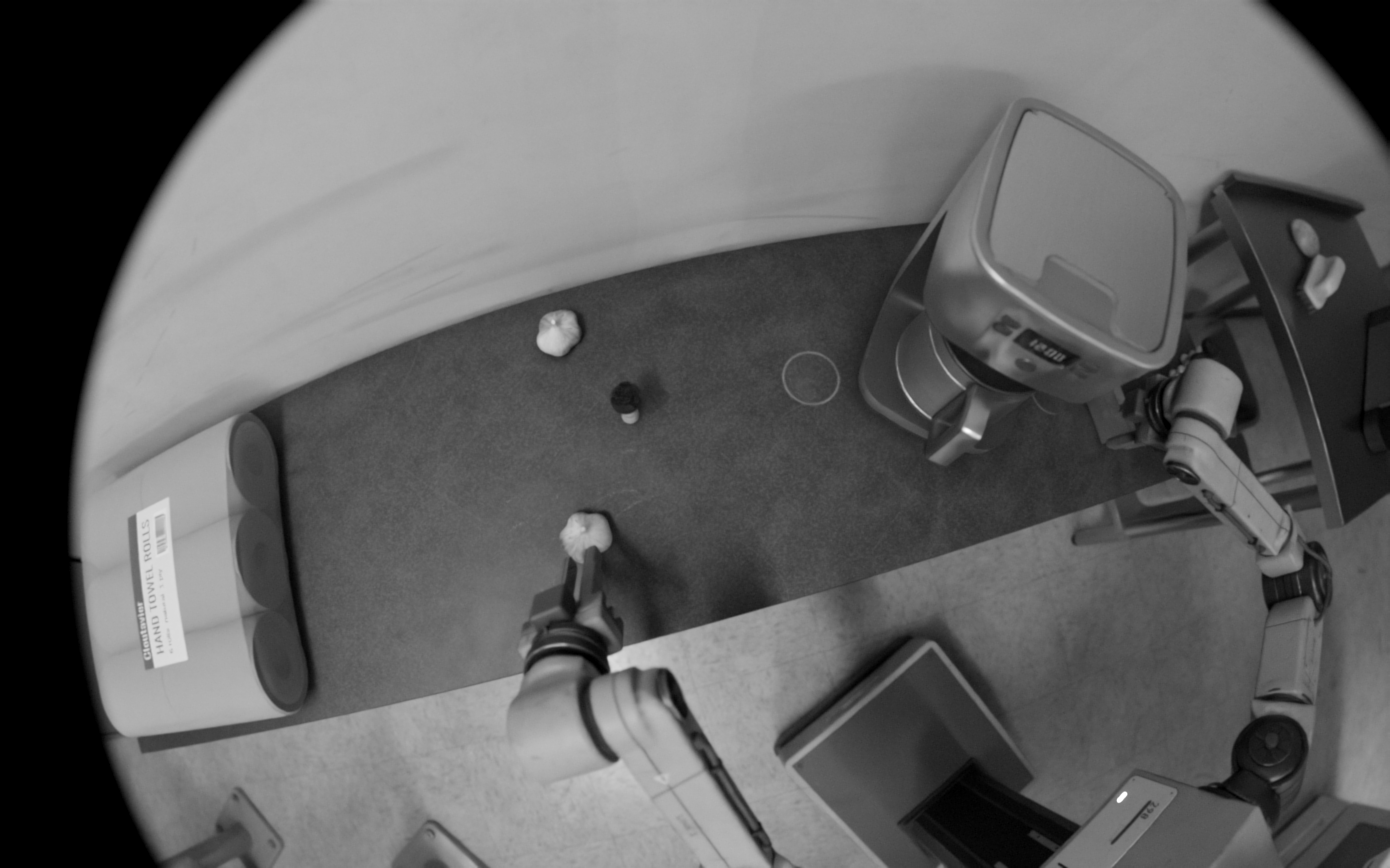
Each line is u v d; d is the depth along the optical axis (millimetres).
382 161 387
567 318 688
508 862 1337
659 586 705
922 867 1242
